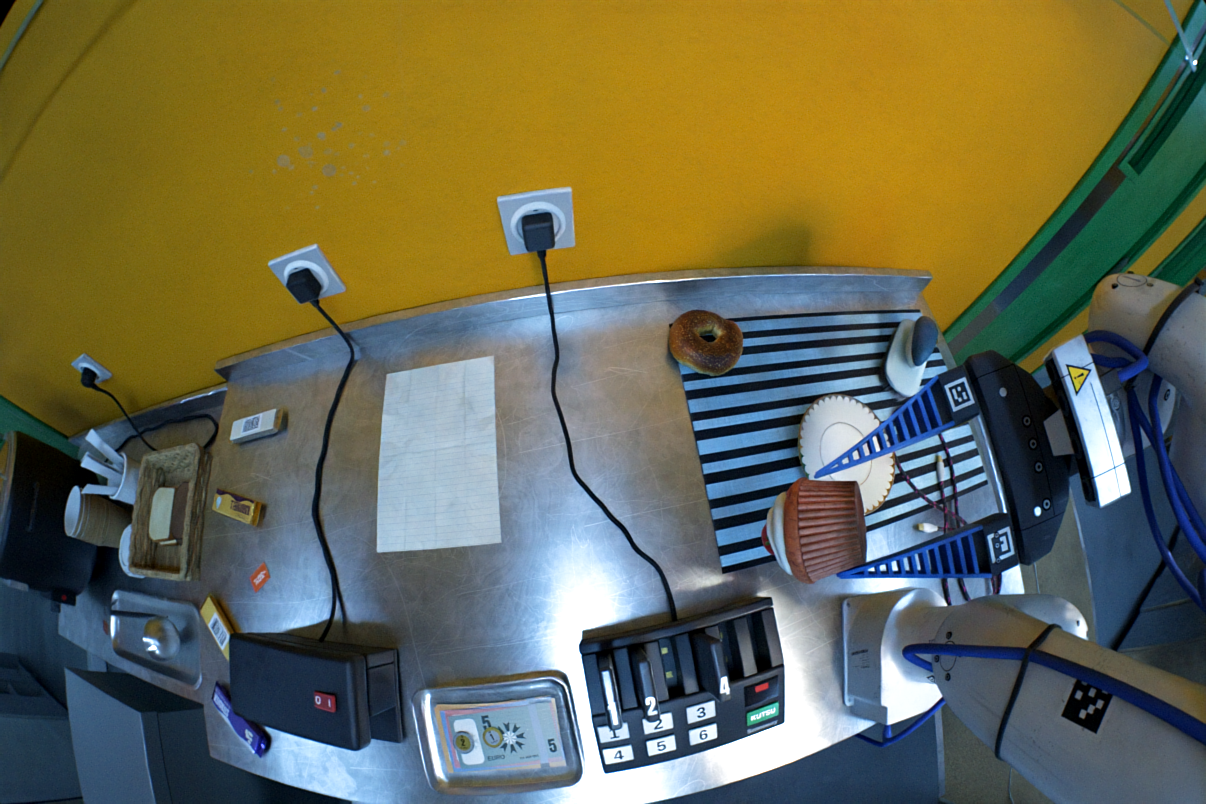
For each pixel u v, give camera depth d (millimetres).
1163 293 78
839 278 567
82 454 498
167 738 382
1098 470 108
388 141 305
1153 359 86
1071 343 124
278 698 267
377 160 319
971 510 455
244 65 179
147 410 505
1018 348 1026
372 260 431
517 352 539
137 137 162
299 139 266
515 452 485
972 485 466
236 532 423
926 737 993
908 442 225
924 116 317
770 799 966
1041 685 99
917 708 295
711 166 399
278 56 189
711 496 464
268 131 243
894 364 504
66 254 184
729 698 281
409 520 448
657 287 546
